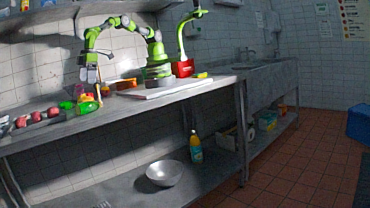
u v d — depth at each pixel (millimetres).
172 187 1221
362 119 1414
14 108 916
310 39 2565
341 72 2267
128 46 1465
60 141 1166
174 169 1367
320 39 2424
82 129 657
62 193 1152
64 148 1185
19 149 488
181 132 1853
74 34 1183
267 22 2789
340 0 1914
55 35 1091
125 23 831
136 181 1332
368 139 1308
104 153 1390
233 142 1634
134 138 1551
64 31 1131
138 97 920
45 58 1064
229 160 1450
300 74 2877
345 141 1583
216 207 1265
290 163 1580
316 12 2326
